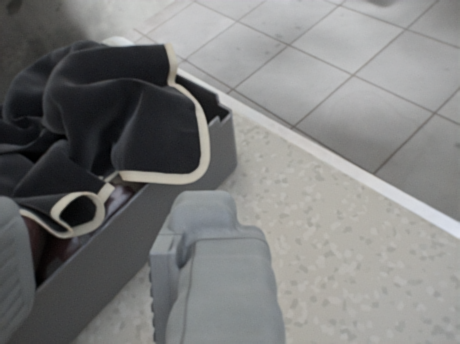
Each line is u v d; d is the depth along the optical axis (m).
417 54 1.406
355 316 0.263
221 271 0.114
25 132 0.322
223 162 0.330
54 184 0.254
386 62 1.414
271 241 0.306
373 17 1.573
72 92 0.260
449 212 1.047
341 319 0.263
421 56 1.396
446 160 1.138
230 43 1.667
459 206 1.051
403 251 0.281
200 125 0.286
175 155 0.268
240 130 0.380
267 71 1.517
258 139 0.369
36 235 0.238
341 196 0.316
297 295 0.278
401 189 1.114
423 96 1.290
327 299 0.273
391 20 1.541
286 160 0.348
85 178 0.252
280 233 0.309
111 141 0.302
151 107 0.266
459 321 0.249
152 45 0.306
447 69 1.336
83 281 0.266
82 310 0.282
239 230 0.142
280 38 1.617
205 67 1.609
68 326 0.279
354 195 0.315
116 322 0.294
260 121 0.395
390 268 0.276
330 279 0.280
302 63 1.502
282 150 0.355
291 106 1.385
